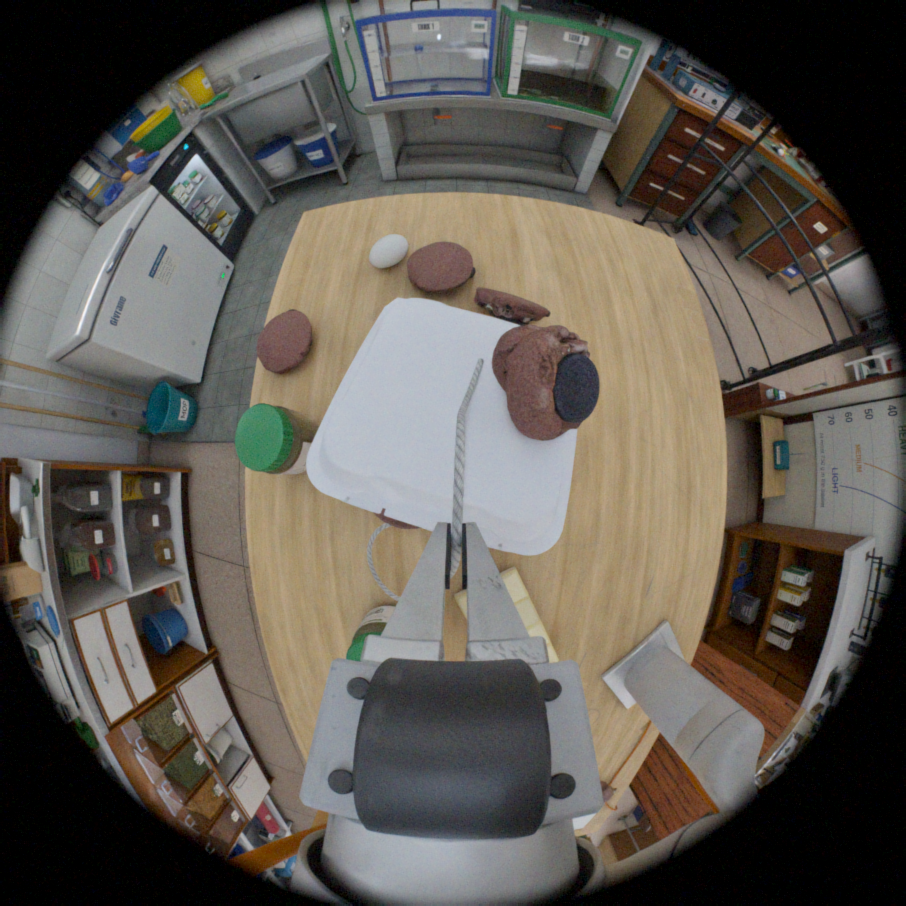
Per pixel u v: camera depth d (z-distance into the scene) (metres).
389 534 0.311
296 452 0.264
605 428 0.312
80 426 0.677
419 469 0.199
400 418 0.211
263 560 0.313
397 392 0.219
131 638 0.563
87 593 0.480
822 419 0.599
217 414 1.224
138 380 0.963
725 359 1.166
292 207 1.326
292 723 0.291
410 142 1.297
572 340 0.177
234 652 1.130
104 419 0.846
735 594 0.938
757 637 0.708
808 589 0.495
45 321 0.386
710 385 0.311
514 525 0.195
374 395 0.217
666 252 0.329
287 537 0.314
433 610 0.093
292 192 1.345
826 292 1.157
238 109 0.523
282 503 0.317
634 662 0.276
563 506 0.222
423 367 0.228
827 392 0.433
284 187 1.359
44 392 0.412
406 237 0.339
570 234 0.334
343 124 1.040
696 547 0.295
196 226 0.862
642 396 0.313
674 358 0.315
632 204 1.266
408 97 0.683
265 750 1.055
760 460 1.092
